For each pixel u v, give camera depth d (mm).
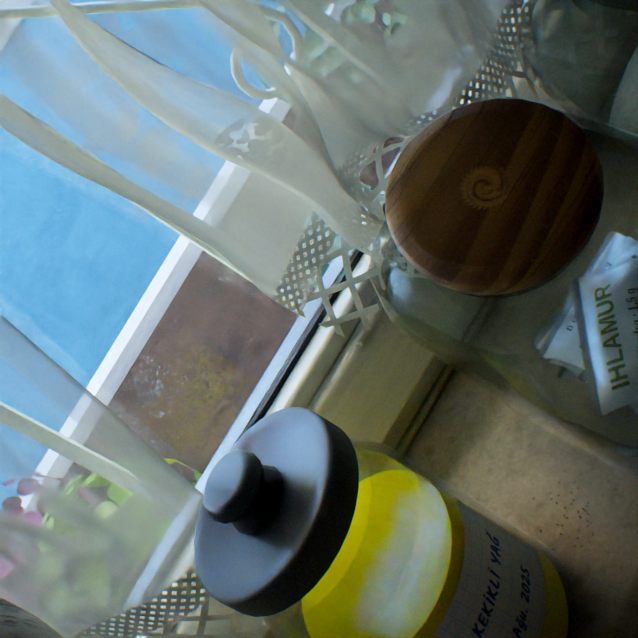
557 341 373
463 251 300
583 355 356
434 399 458
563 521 359
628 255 361
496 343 445
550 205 291
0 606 99
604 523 343
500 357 437
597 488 353
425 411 457
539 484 378
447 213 307
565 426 383
